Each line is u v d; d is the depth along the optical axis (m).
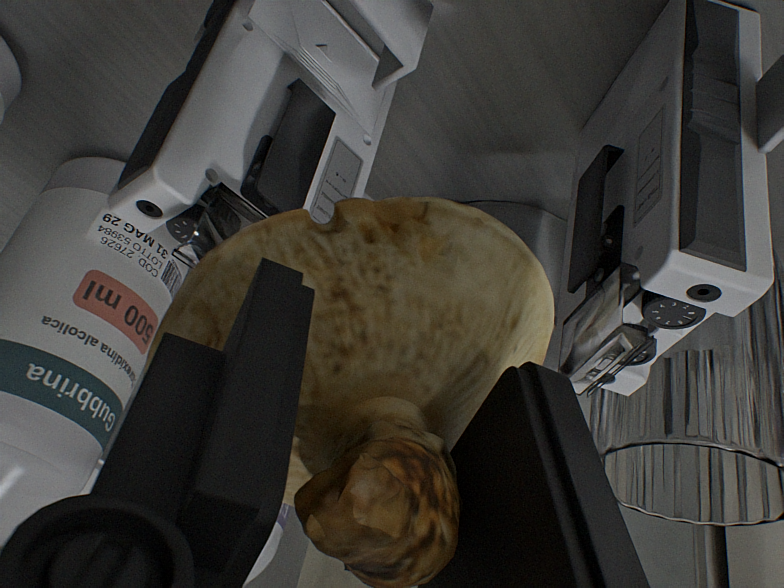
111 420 0.308
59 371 0.287
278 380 0.070
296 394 0.071
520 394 0.091
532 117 0.272
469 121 0.280
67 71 0.305
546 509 0.076
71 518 0.054
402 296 0.101
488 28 0.247
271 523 0.060
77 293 0.301
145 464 0.066
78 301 0.300
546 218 0.307
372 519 0.070
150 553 0.055
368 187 0.321
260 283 0.082
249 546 0.061
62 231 0.314
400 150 0.299
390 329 0.100
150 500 0.063
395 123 0.288
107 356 0.303
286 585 0.583
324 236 0.108
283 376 0.071
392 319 0.100
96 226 0.317
